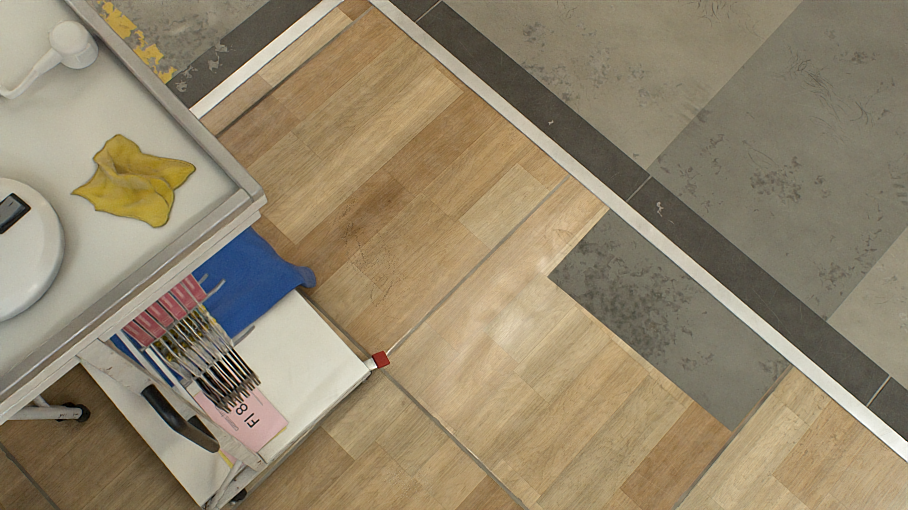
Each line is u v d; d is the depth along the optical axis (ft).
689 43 6.381
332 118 6.043
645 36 6.382
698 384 5.548
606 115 6.152
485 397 5.457
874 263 5.878
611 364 5.564
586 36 6.358
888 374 5.625
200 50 6.169
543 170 5.989
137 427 4.951
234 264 5.265
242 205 2.302
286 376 5.085
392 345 5.537
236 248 5.278
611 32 6.380
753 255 5.855
